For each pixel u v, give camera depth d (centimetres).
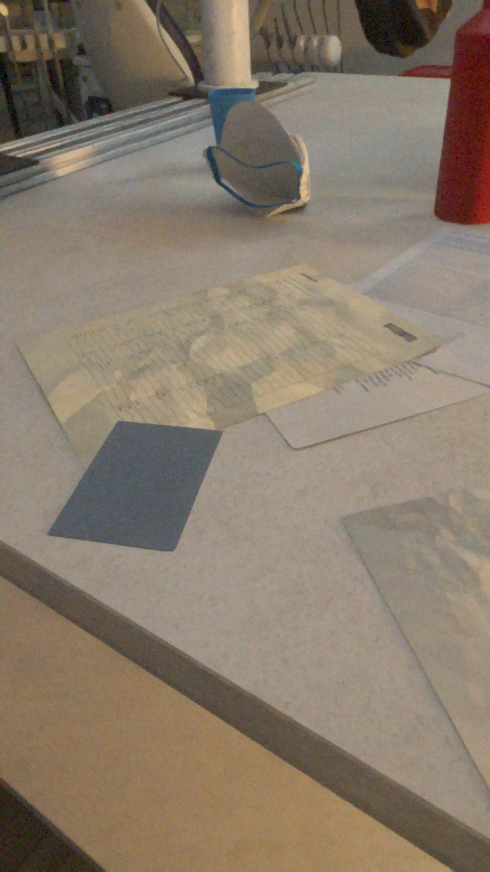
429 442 41.4
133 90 218.8
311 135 110.7
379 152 99.6
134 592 32.7
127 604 32.2
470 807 23.9
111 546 35.4
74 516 37.3
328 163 95.9
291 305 57.7
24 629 112.0
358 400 45.5
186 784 89.8
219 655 29.6
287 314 56.1
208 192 87.0
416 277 61.6
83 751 94.3
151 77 210.9
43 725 97.8
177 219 78.7
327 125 116.4
